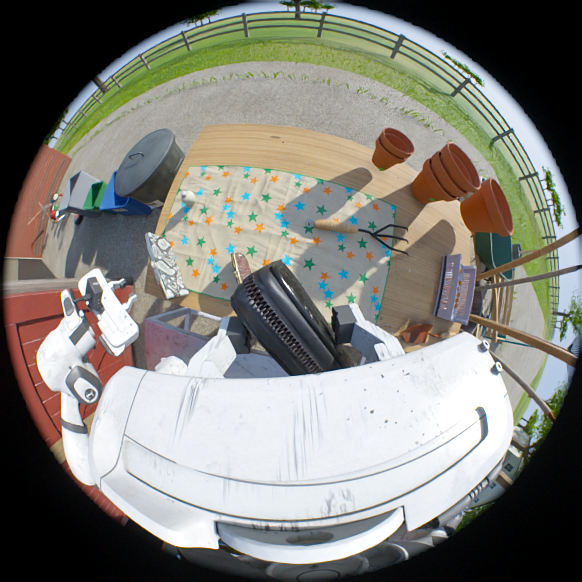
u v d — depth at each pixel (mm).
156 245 356
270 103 1102
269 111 1112
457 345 55
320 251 454
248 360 623
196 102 1038
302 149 436
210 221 437
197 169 424
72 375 94
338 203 449
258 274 84
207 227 438
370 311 470
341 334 94
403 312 477
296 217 448
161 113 1006
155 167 531
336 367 90
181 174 423
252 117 1110
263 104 1099
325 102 1122
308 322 86
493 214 243
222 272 447
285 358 88
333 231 453
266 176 436
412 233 465
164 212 428
